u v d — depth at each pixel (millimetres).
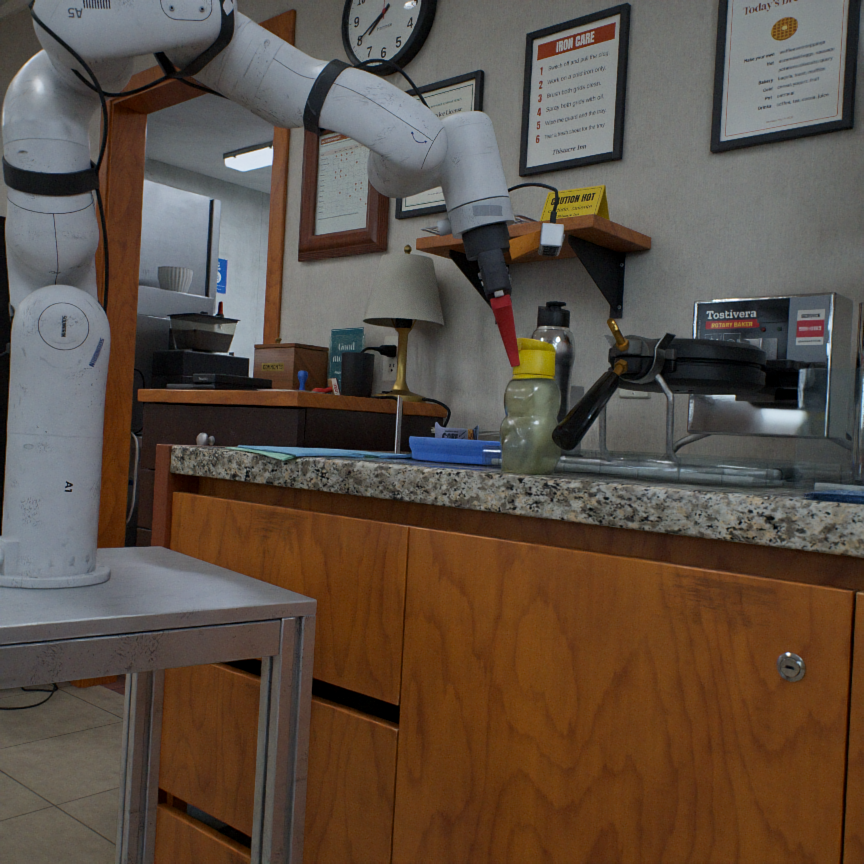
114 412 3227
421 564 1114
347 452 1358
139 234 3272
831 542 792
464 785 1058
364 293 2324
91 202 975
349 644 1192
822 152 1583
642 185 1811
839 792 787
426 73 2208
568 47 1928
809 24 1597
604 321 1857
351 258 2360
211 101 4561
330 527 1225
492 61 2074
